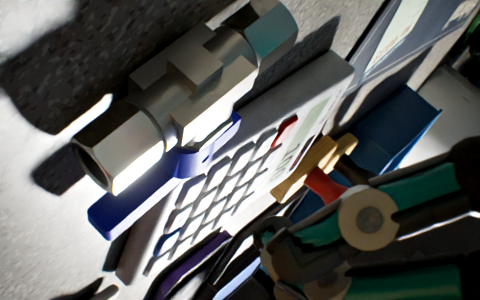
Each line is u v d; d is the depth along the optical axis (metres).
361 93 0.567
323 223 0.126
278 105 0.336
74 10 0.165
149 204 0.253
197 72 0.208
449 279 0.119
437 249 2.464
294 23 0.232
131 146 0.201
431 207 0.121
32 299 0.289
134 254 0.333
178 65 0.208
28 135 0.190
